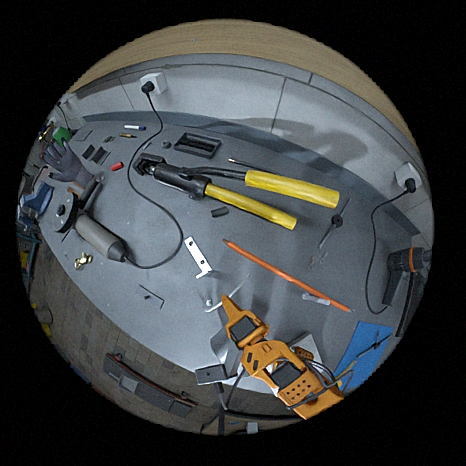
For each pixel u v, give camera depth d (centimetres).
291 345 26.7
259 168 40.9
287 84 23.1
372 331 25.8
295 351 25.4
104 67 21.1
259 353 15.2
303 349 25.1
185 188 35.8
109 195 40.6
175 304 31.6
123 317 30.2
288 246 35.1
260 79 24.6
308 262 33.8
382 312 27.5
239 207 35.7
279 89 25.2
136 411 65.7
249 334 16.6
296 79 21.0
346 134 26.6
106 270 33.8
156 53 19.2
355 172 34.7
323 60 12.2
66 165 29.7
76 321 99.2
